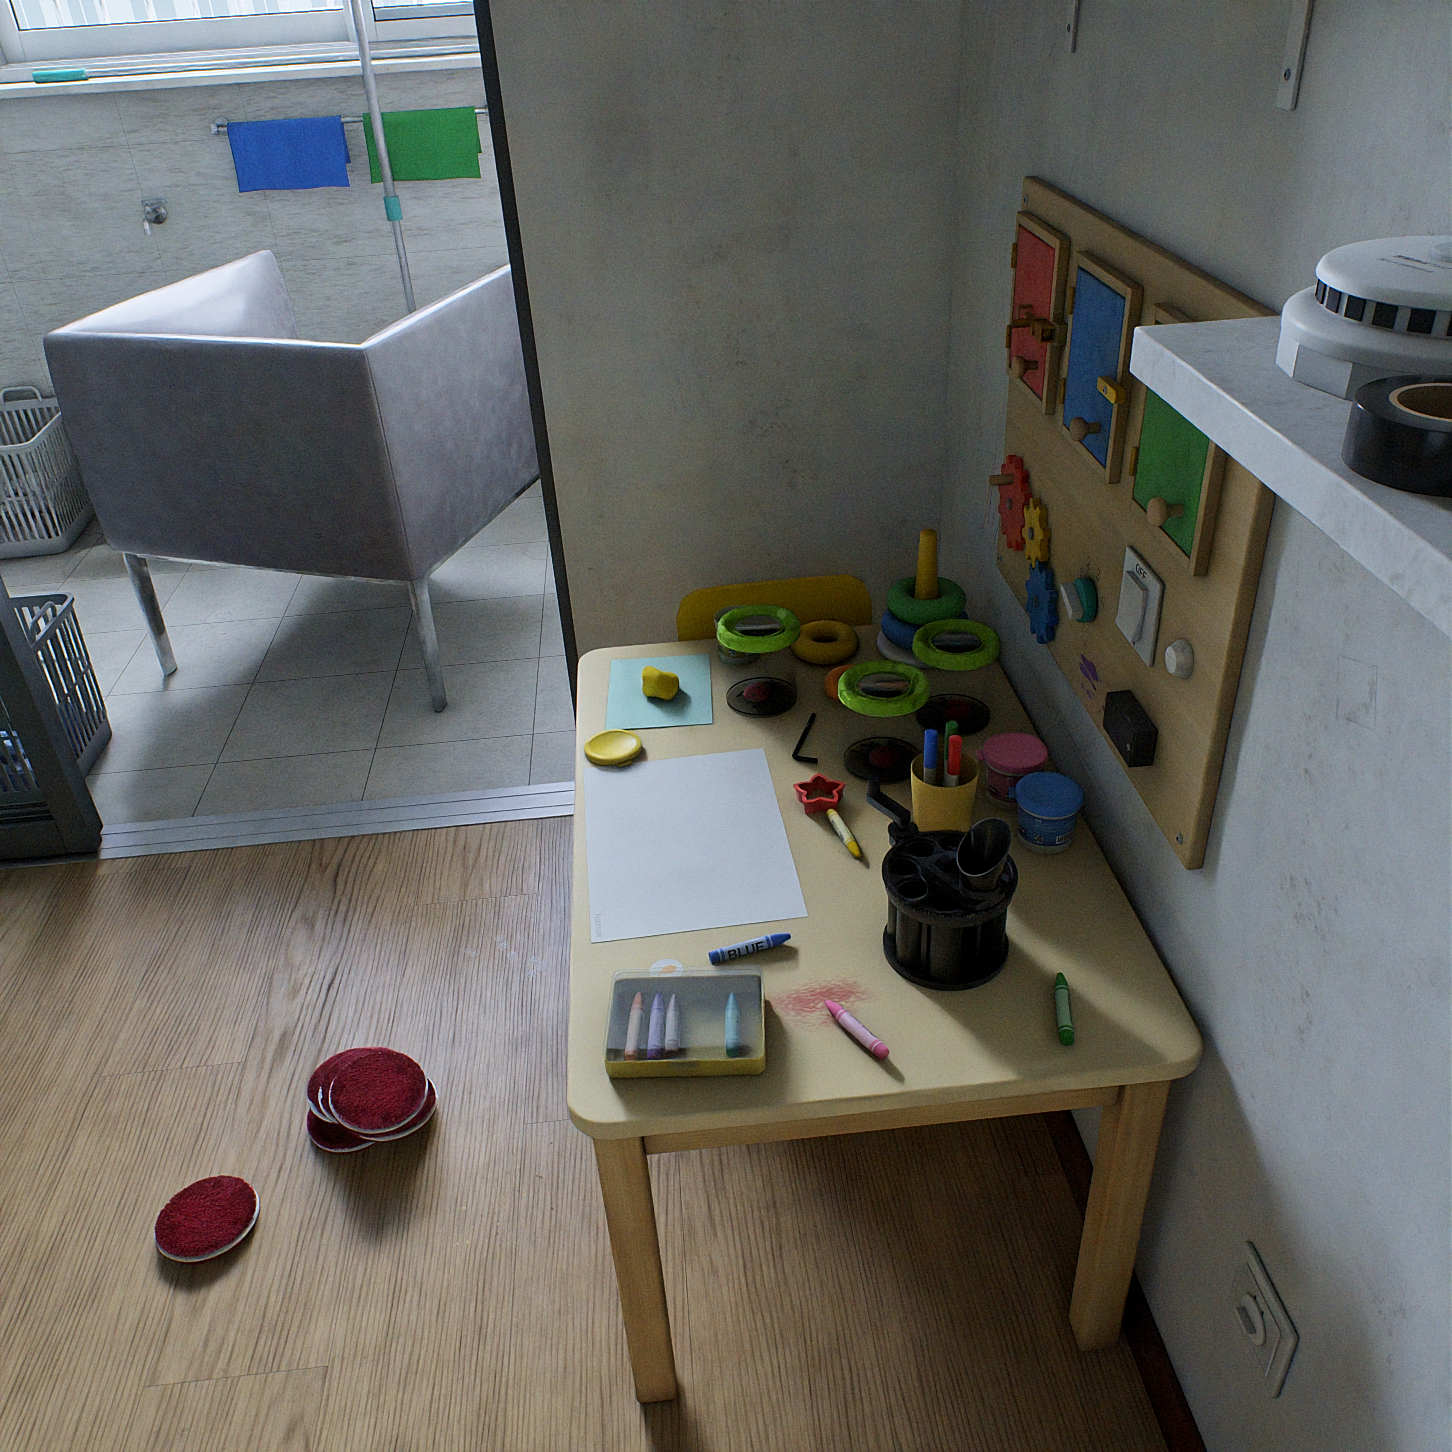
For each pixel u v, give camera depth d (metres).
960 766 1.235
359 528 2.264
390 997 1.820
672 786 1.399
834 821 1.313
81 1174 1.584
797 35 1.519
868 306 1.703
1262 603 0.905
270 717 2.499
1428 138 0.672
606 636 1.941
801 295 1.687
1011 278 1.428
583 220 1.611
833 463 1.821
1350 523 0.350
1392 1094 0.793
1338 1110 0.863
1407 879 0.755
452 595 2.919
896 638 1.585
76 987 1.873
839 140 1.587
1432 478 0.338
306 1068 1.714
